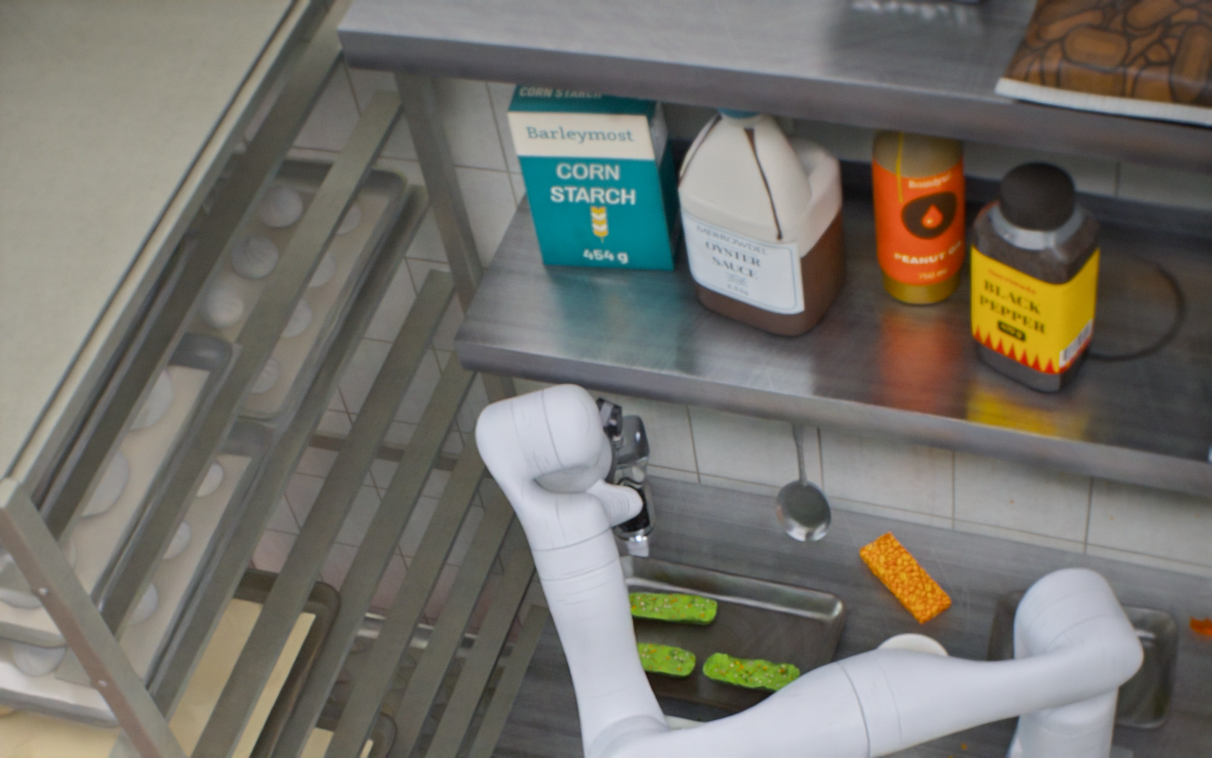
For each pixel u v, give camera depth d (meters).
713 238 1.686
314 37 1.735
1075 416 1.648
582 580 1.685
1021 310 1.601
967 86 1.330
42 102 1.566
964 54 1.348
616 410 1.913
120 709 1.560
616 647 1.734
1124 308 1.703
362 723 2.085
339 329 1.879
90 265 1.448
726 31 1.400
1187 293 1.701
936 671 1.733
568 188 1.751
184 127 1.516
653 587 2.262
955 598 2.188
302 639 1.993
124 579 1.594
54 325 1.420
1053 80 1.281
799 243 1.652
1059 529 2.179
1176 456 1.609
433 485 2.545
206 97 1.532
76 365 1.403
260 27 1.570
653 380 1.761
